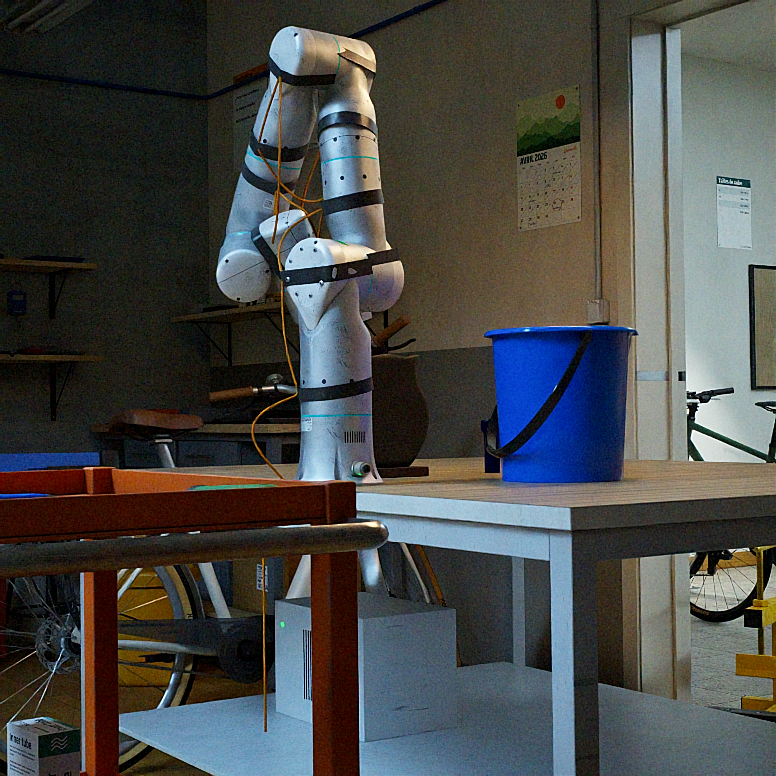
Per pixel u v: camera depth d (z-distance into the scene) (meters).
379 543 1.086
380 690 2.947
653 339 4.072
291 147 2.495
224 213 6.115
